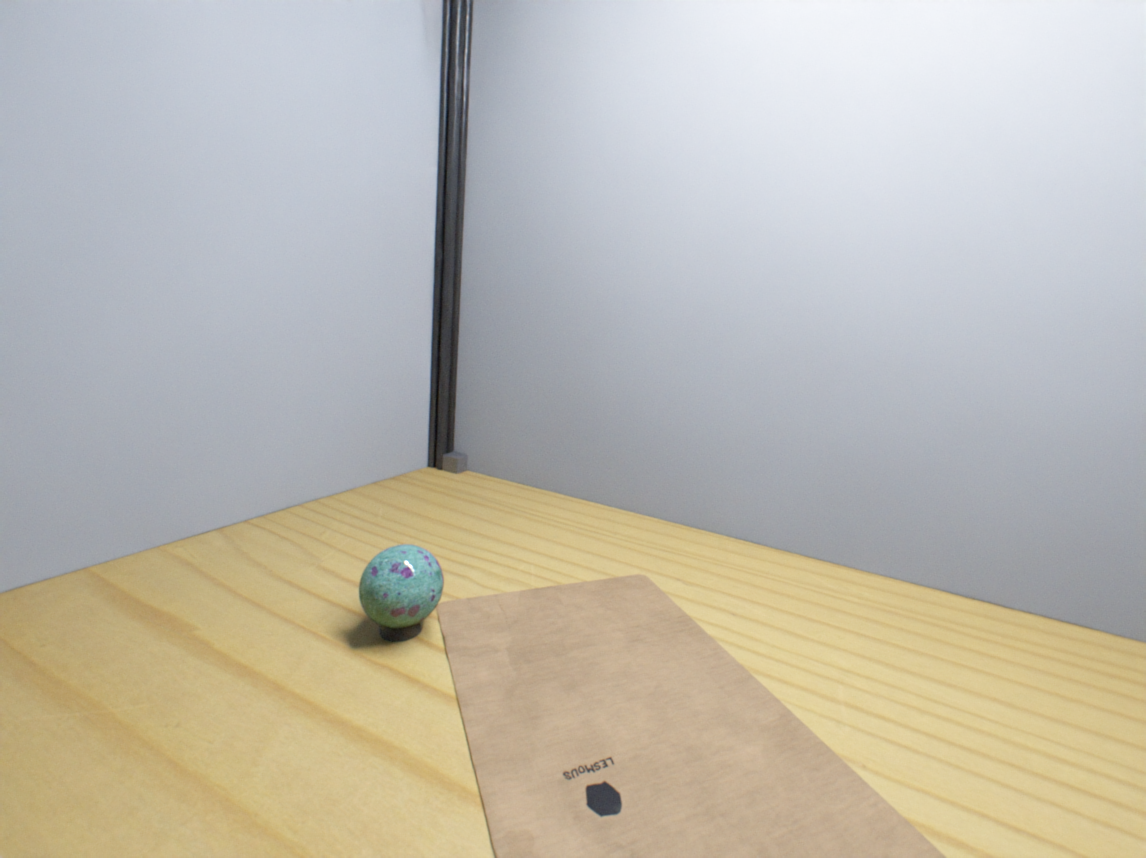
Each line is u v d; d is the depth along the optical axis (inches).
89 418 15.77
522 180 26.44
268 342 20.54
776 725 12.25
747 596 18.57
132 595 15.11
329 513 22.48
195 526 19.17
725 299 22.71
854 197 19.98
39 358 14.52
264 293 20.06
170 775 9.59
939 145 18.57
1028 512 18.91
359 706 11.69
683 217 23.03
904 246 19.48
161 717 10.88
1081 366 17.68
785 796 10.34
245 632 13.91
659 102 22.80
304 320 21.82
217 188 17.93
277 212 19.99
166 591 15.47
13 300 13.86
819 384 21.48
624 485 26.26
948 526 20.11
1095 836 10.15
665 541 22.91
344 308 23.56
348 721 11.24
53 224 14.32
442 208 27.68
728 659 14.60
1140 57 16.03
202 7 16.64
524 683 12.89
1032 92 17.26
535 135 25.75
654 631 15.72
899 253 19.58
